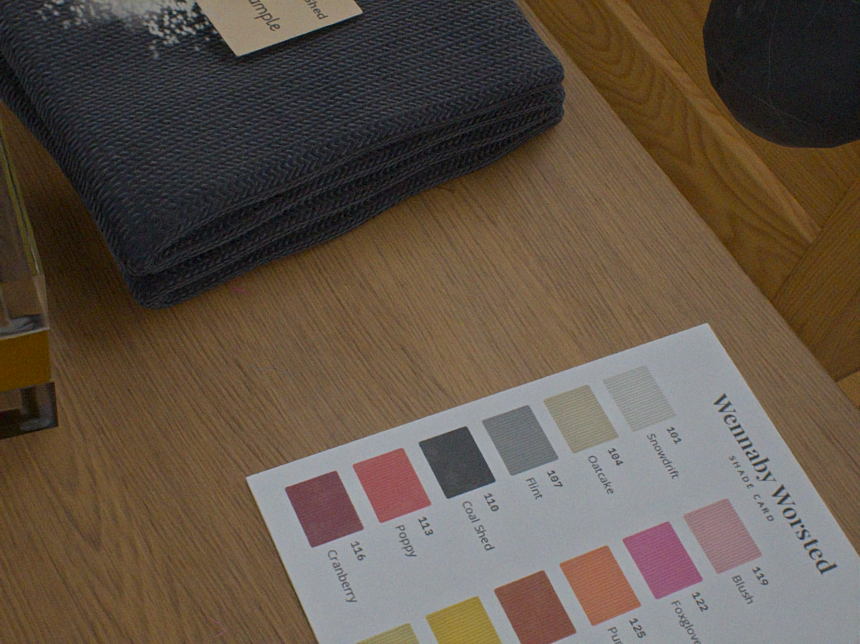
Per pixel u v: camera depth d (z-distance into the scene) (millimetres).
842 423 667
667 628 593
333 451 612
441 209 698
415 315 661
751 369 676
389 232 685
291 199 632
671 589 603
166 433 606
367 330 652
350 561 586
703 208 972
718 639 594
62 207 661
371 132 633
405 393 637
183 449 603
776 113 119
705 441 647
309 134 627
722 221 960
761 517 630
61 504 580
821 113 117
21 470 586
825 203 866
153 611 562
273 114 629
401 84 651
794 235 902
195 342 633
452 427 629
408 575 586
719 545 618
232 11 651
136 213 593
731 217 950
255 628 565
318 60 648
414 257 679
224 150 613
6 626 549
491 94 662
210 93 628
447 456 620
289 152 621
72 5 648
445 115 653
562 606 590
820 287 889
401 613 577
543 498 617
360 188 663
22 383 558
